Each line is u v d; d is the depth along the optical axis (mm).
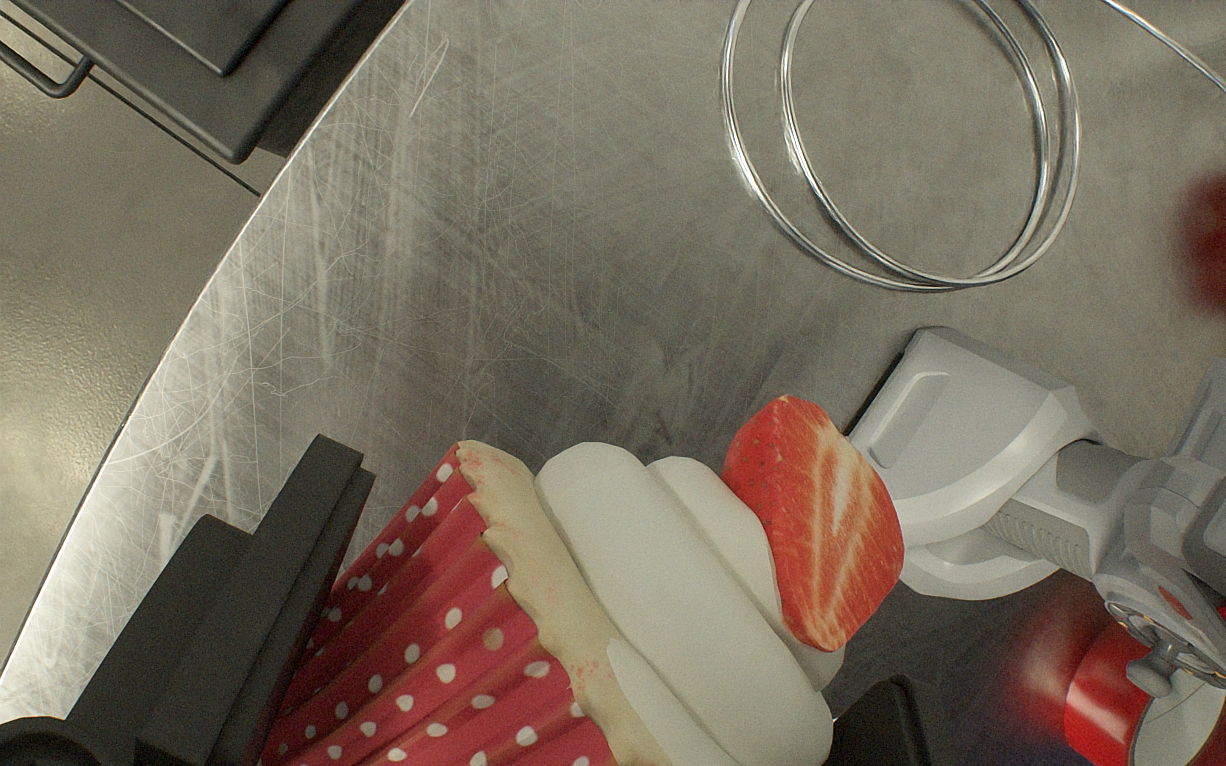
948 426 262
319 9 484
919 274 294
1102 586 190
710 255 280
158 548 250
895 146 291
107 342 1034
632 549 77
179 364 244
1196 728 345
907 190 295
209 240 1051
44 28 940
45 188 978
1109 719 329
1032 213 309
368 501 265
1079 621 355
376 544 89
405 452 266
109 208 1008
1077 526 211
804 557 84
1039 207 307
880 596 91
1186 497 119
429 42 248
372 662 76
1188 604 136
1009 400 246
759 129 278
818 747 79
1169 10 319
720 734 73
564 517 83
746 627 75
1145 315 337
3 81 936
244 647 54
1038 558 253
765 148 279
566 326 272
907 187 295
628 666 70
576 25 258
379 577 84
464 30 250
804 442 95
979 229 306
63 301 1009
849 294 295
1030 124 305
